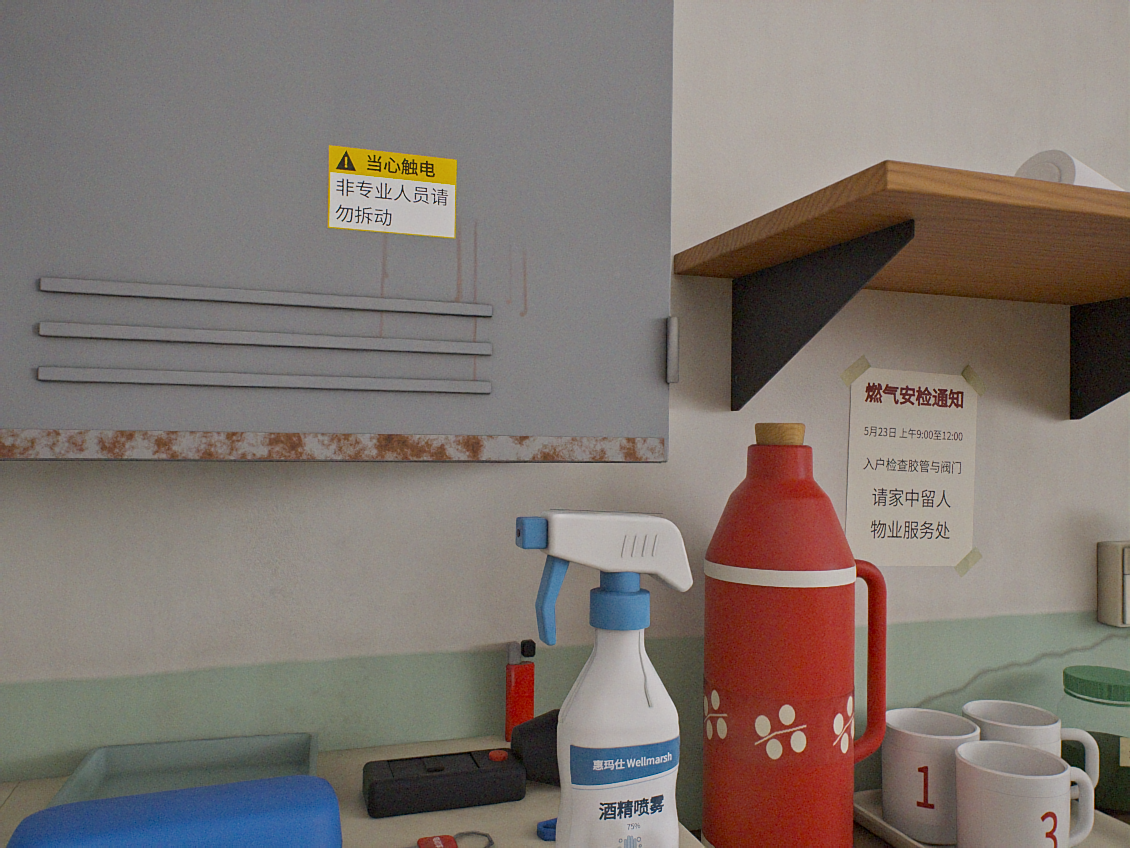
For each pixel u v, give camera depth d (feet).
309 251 1.561
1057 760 2.293
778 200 2.693
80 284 1.438
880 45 2.819
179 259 1.493
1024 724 2.756
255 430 1.528
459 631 2.365
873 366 2.795
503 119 1.676
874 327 2.798
